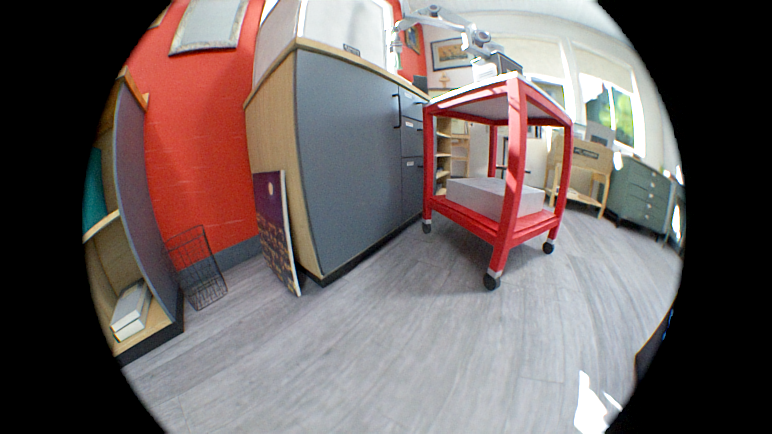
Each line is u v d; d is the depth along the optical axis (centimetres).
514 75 28.5
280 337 39.9
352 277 67.6
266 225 60.9
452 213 71.0
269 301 53.0
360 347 39.6
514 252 74.1
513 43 118.4
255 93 47.5
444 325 44.4
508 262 67.7
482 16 115.4
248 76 54.4
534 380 21.2
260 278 64.6
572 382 14.2
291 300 54.7
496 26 114.2
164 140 30.4
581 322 28.4
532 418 12.5
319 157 43.4
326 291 60.0
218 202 61.2
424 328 44.4
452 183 79.6
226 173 62.1
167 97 23.4
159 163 31.1
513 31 104.0
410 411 23.1
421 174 97.6
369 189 63.0
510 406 18.0
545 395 16.0
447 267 70.1
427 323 45.9
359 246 64.3
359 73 46.2
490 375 27.3
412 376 31.3
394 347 39.4
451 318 46.4
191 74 28.9
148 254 21.6
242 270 68.7
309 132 39.1
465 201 72.7
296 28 27.4
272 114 42.3
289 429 16.3
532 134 133.4
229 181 64.3
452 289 58.0
